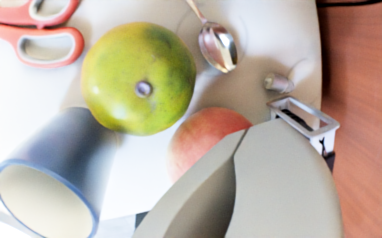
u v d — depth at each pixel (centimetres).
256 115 19.1
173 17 14.2
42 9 11.7
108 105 10.0
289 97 17.9
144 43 9.7
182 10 14.0
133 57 9.5
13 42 11.3
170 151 13.6
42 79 14.3
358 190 18.3
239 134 8.6
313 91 19.0
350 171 19.8
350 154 19.4
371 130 15.2
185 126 13.7
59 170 8.4
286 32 15.9
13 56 12.6
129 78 9.6
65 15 11.7
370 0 11.6
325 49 19.2
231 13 14.6
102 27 13.6
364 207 17.1
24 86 14.1
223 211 6.8
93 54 9.9
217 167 6.8
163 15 14.0
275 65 17.1
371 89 14.1
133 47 9.5
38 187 12.6
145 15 13.8
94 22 13.3
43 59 13.0
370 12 11.1
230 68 15.9
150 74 9.8
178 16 14.2
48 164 8.2
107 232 140.7
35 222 10.3
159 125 11.8
